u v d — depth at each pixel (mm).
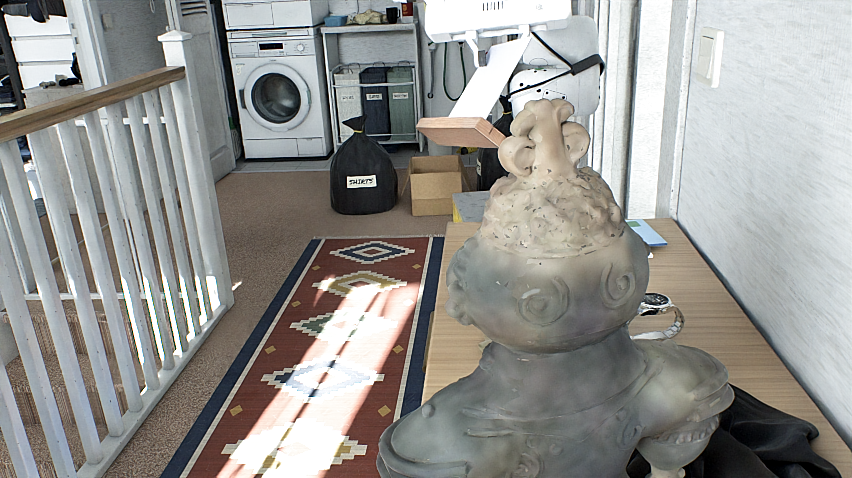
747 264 884
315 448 1882
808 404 675
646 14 1918
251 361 2330
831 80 664
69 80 3790
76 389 1745
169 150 4318
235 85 4742
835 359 665
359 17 4761
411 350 2346
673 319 846
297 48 4590
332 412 2034
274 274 3024
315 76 4677
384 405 2054
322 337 2461
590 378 337
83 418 1777
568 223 300
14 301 1525
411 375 2200
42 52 4983
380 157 3646
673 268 986
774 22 791
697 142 1083
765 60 817
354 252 3206
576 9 3097
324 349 2381
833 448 614
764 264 830
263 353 2376
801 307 735
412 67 4750
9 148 1515
